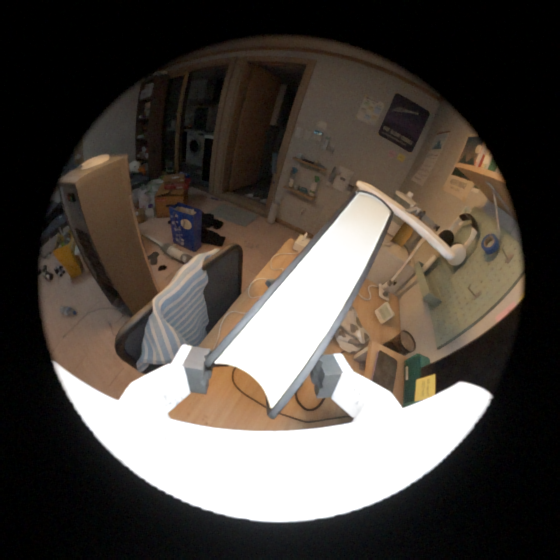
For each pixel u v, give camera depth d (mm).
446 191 634
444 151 691
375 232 113
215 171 2288
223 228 2018
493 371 119
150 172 2437
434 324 458
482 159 235
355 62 820
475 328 290
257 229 2176
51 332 597
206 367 72
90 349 743
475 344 186
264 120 2166
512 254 196
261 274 658
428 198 835
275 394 65
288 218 2333
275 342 75
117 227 632
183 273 356
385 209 128
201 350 76
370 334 594
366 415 52
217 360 70
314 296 87
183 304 362
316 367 84
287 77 1822
